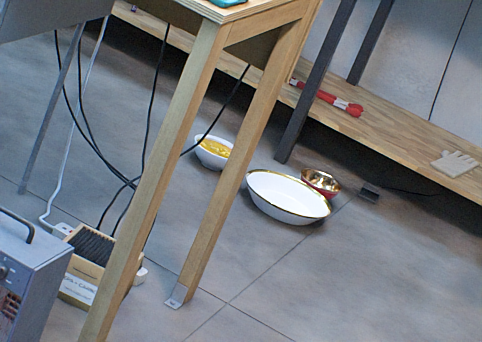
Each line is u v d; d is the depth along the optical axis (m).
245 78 4.689
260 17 2.864
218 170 4.350
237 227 4.017
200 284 3.600
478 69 5.005
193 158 4.365
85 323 2.896
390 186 4.833
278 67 3.232
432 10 5.019
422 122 5.010
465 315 4.076
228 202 3.378
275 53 3.227
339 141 5.058
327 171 4.726
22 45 4.691
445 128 5.095
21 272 2.628
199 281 3.498
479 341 3.949
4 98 4.216
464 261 4.462
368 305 3.880
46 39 4.836
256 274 3.783
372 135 4.651
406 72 5.103
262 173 4.339
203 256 3.409
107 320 2.905
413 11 5.045
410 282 4.140
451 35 5.014
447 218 4.763
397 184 4.879
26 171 3.650
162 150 2.747
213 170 4.339
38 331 2.800
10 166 3.801
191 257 3.418
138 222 2.801
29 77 4.451
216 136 4.619
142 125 4.452
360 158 4.978
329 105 4.767
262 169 4.342
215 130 4.667
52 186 3.788
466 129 5.067
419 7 5.034
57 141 4.077
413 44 5.071
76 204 3.745
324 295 3.828
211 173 4.311
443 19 5.012
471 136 5.066
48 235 2.763
